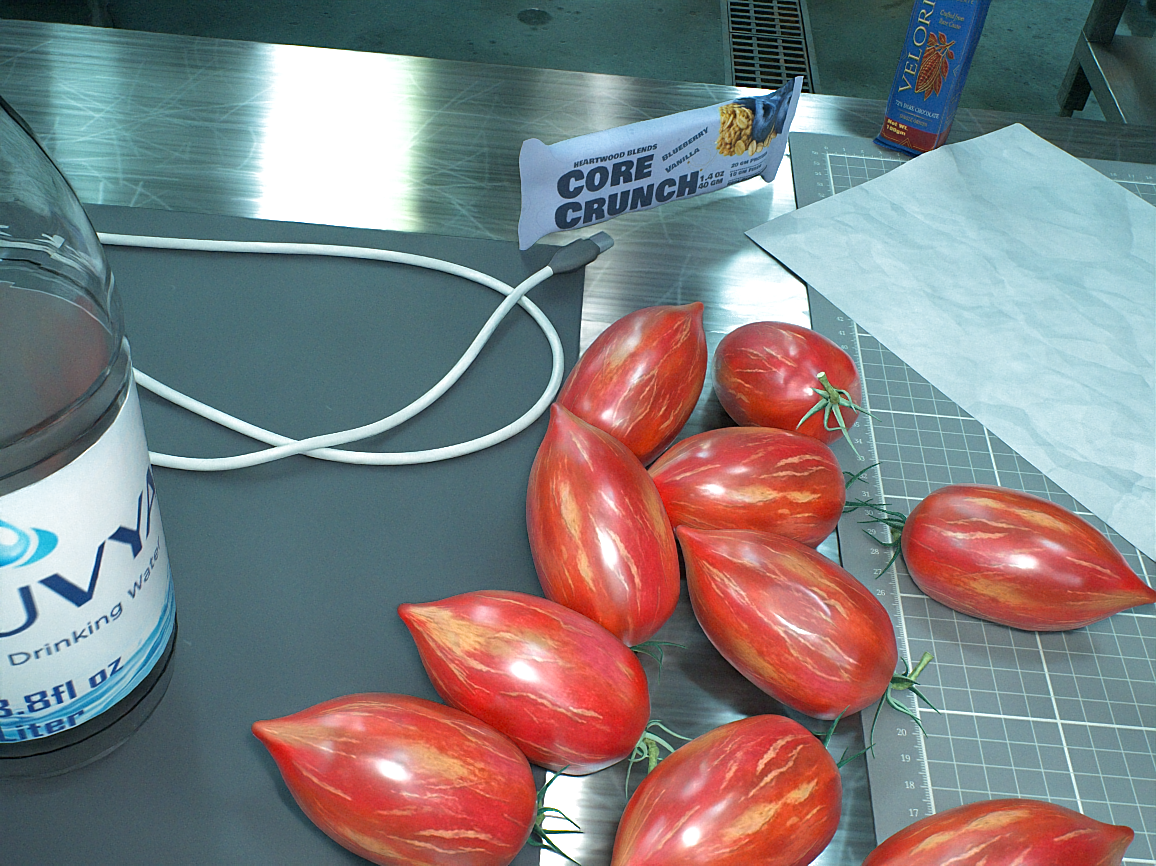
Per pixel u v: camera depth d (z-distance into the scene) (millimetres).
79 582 334
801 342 486
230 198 618
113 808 389
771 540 423
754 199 651
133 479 340
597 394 477
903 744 426
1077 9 2401
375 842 350
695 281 599
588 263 592
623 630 410
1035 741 430
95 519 327
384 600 452
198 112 670
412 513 481
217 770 400
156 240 579
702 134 601
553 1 2268
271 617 443
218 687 421
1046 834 348
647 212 636
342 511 479
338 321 556
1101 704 443
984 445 531
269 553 463
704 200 647
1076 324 593
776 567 413
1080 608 426
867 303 592
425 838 349
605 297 585
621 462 420
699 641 452
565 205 586
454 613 389
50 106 663
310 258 586
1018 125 716
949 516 442
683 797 354
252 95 685
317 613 445
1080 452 532
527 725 379
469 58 2103
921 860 347
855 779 418
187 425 505
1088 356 577
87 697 364
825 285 599
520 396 531
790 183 663
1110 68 1889
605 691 383
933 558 442
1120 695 446
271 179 632
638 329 489
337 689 424
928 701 418
